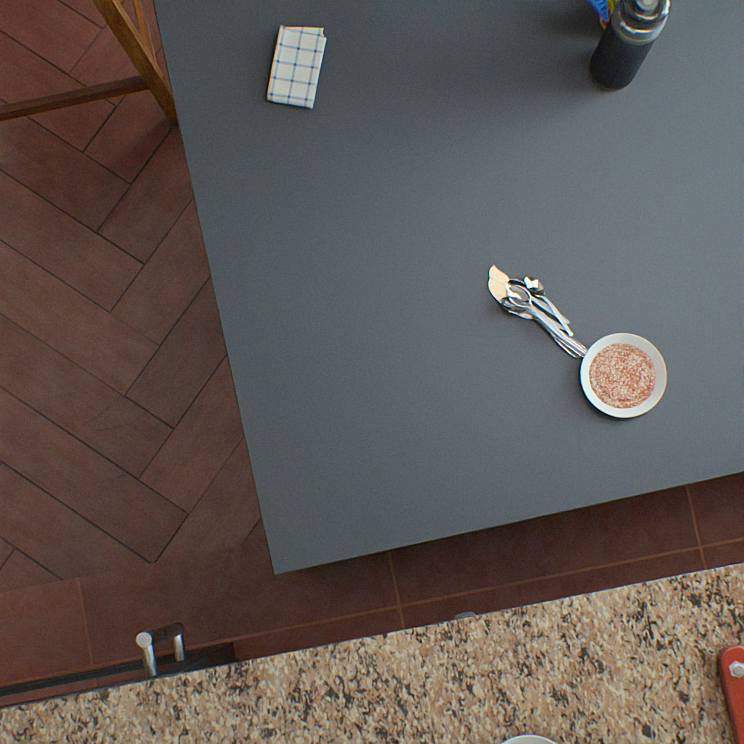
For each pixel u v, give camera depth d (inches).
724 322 73.62
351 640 65.01
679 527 102.10
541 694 64.69
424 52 75.78
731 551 101.87
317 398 72.73
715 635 65.21
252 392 72.74
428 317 73.48
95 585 100.94
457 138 75.04
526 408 72.78
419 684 64.70
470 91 75.47
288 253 73.93
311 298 73.56
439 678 64.75
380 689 64.64
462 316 73.51
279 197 74.41
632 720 64.56
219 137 74.89
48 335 103.78
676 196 74.68
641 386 72.60
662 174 74.86
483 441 72.48
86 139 106.20
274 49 75.71
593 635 65.15
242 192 74.43
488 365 73.11
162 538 101.53
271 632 100.56
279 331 73.26
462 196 74.54
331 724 64.37
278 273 73.75
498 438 72.51
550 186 74.68
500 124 75.19
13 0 107.89
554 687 64.75
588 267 74.01
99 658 100.13
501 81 75.58
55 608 100.65
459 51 75.82
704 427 72.73
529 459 72.36
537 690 64.72
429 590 101.17
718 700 64.75
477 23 76.08
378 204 74.41
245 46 75.72
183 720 64.32
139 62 96.41
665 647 65.10
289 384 72.83
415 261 73.94
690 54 75.95
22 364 103.42
